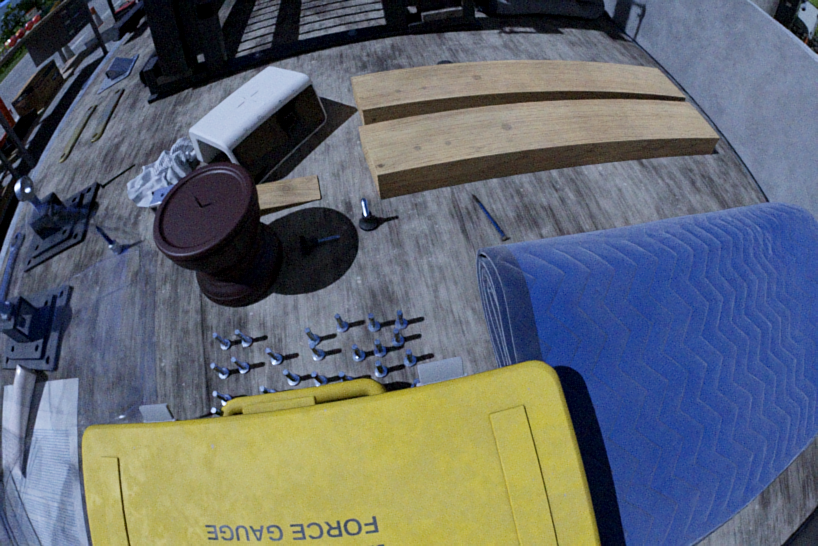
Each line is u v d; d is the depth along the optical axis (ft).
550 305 1.079
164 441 0.783
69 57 8.045
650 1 1.956
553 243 1.225
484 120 1.603
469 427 0.797
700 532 0.784
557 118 1.613
